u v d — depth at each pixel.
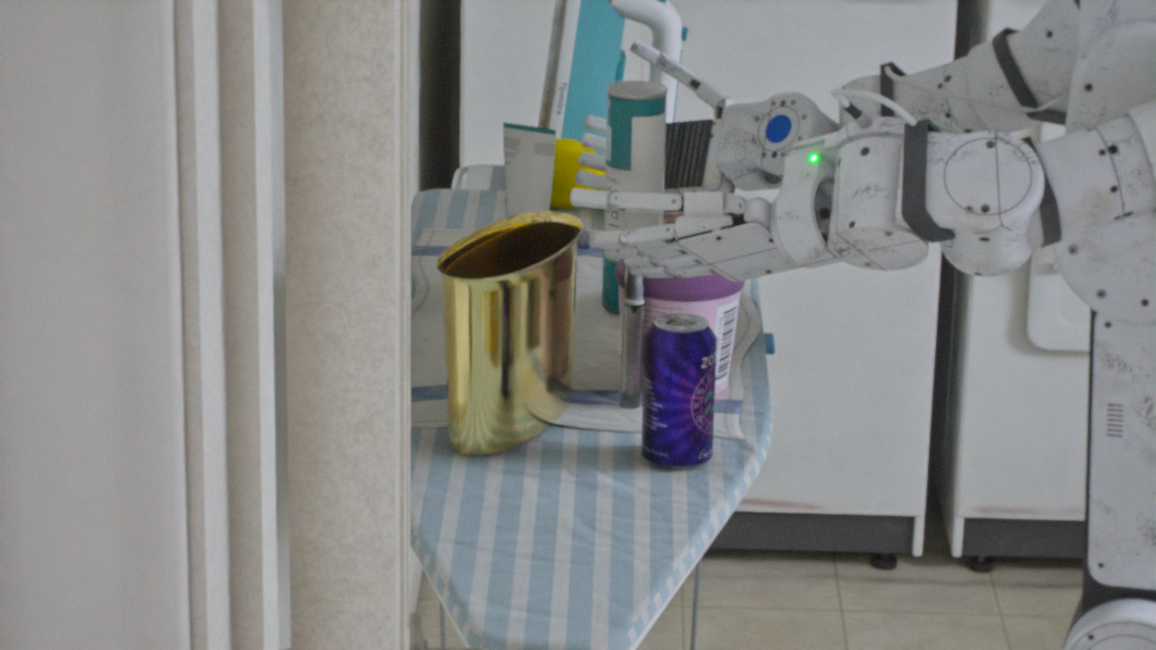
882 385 4.283
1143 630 2.652
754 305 2.831
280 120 2.541
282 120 2.556
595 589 2.204
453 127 5.000
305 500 0.980
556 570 2.236
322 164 0.942
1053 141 2.243
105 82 0.792
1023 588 4.361
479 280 2.390
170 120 0.797
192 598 0.851
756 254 2.346
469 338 2.411
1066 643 2.690
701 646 4.154
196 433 0.834
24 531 0.830
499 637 2.125
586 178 3.009
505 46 4.130
